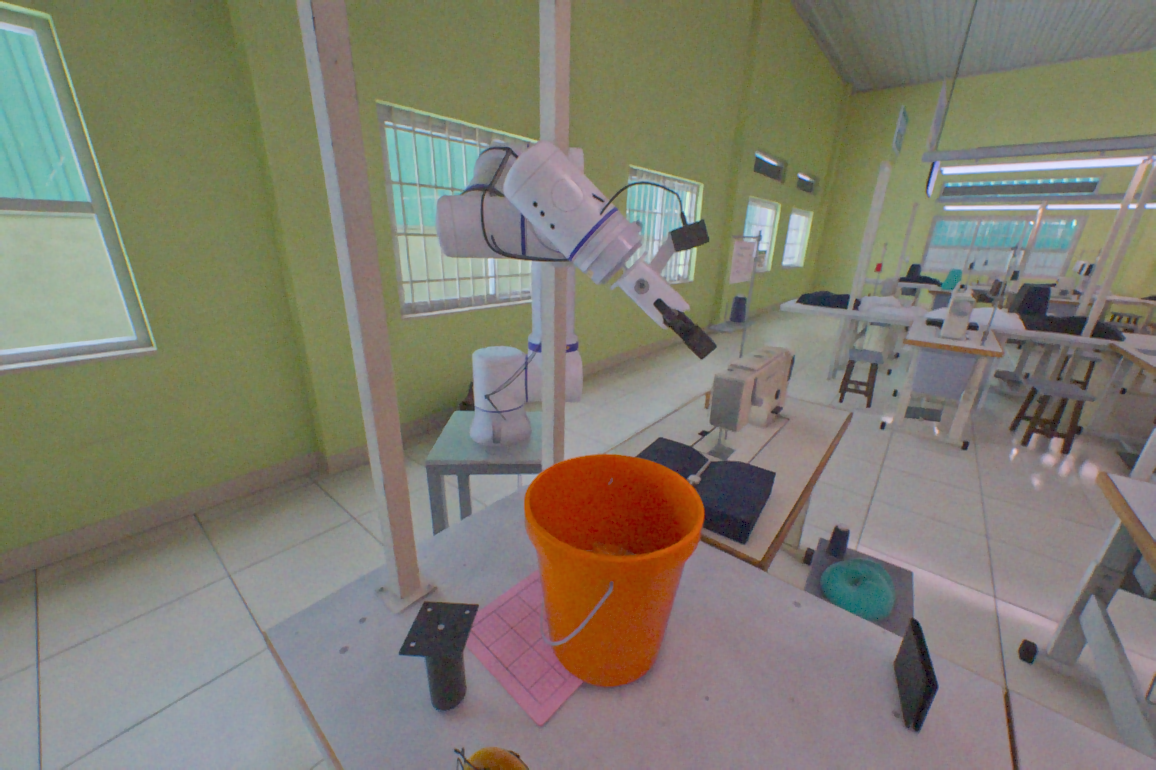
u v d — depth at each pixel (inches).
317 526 81.33
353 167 21.59
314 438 98.20
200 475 83.35
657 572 20.55
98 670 54.06
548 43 29.74
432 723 22.90
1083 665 56.29
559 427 39.85
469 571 33.23
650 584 21.40
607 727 22.98
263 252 82.88
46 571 68.94
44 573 68.54
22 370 63.61
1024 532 86.26
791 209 335.24
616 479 29.63
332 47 19.77
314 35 19.23
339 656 26.31
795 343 241.33
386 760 21.24
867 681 25.84
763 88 242.91
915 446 121.81
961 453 118.54
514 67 116.02
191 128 71.47
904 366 202.36
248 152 77.76
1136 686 41.78
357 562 72.90
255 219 80.76
